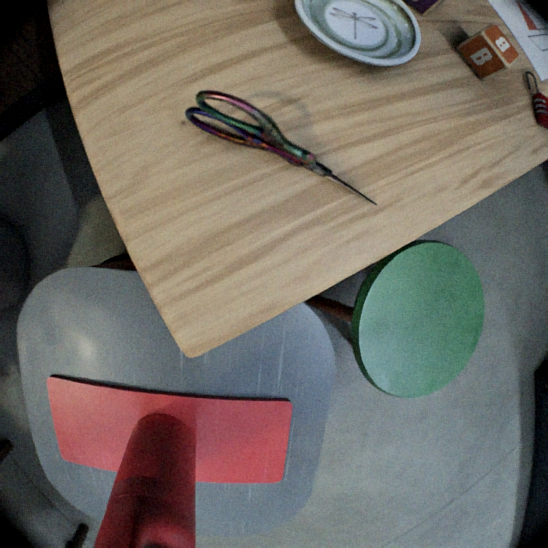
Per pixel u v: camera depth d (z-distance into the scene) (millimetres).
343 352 778
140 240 180
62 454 372
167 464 295
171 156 179
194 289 189
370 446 826
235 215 190
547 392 831
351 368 786
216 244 189
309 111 192
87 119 165
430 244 464
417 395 486
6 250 491
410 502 897
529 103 234
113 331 388
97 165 171
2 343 605
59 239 624
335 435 798
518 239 875
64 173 611
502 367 910
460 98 215
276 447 436
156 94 173
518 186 862
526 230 883
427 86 208
